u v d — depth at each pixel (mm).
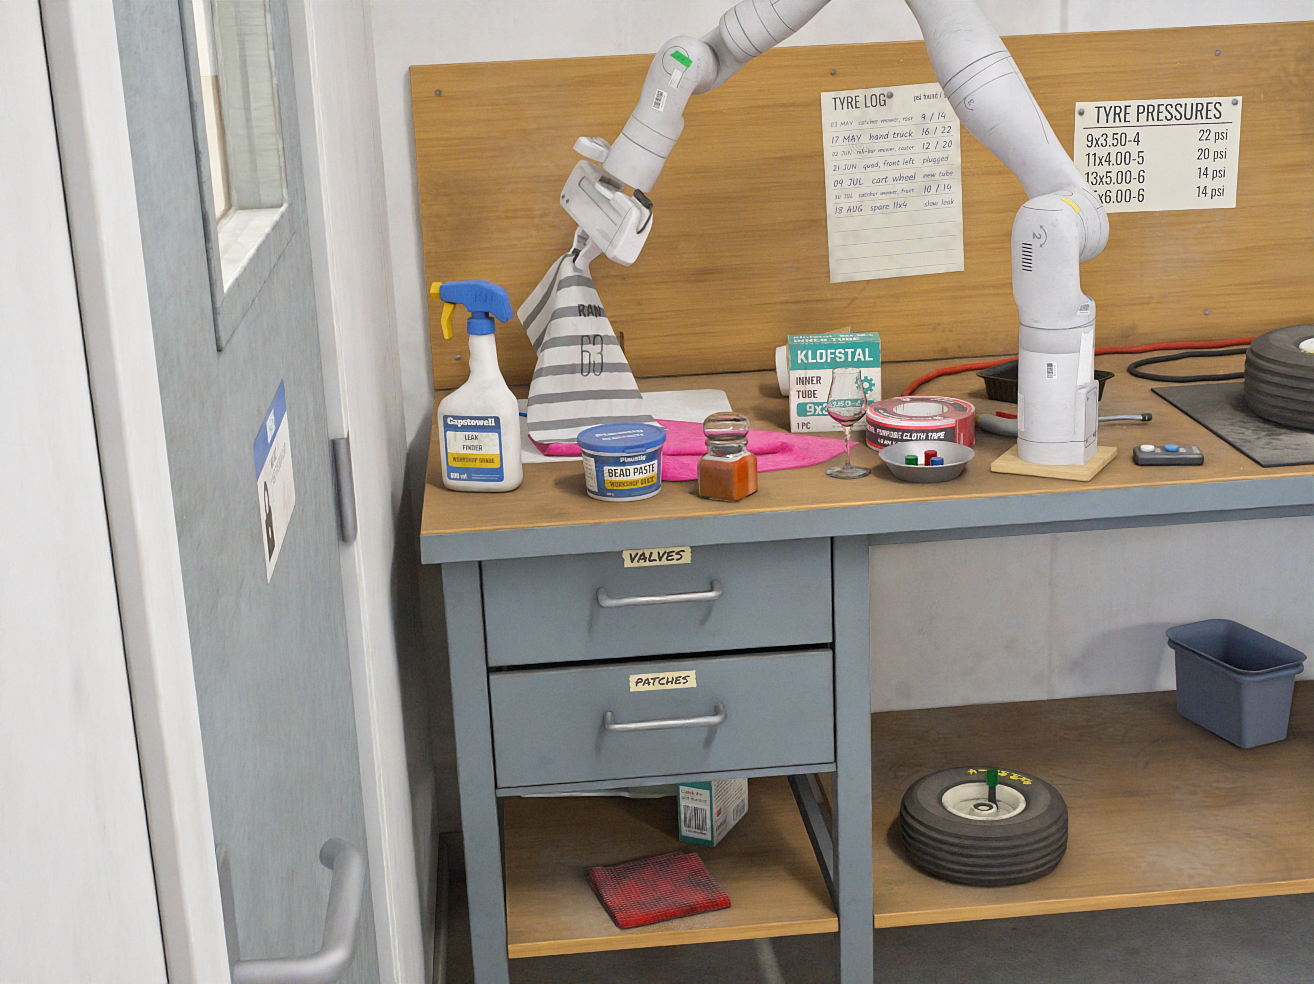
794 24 2405
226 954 921
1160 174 2920
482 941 2441
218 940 901
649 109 2471
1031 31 2865
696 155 2853
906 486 2327
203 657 1004
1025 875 2527
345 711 1750
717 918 2488
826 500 2286
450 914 3073
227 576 1104
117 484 766
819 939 2948
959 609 3124
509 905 2546
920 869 2592
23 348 658
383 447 2432
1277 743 2927
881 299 2940
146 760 801
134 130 909
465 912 3077
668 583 2326
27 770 627
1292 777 2812
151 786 804
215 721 1029
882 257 2921
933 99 2858
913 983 2815
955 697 3169
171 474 946
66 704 686
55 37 715
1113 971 2823
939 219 2911
